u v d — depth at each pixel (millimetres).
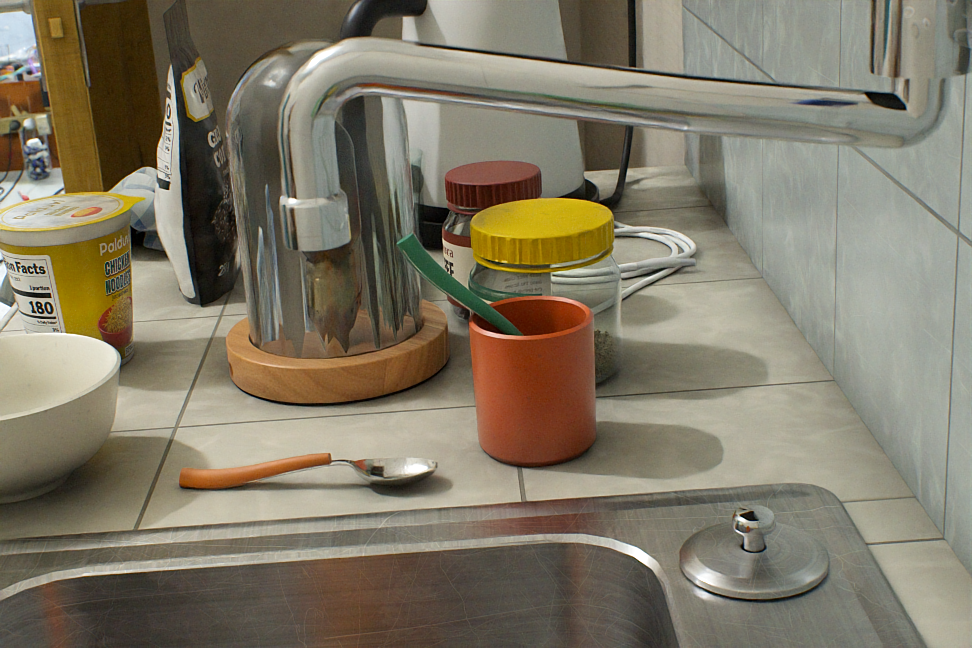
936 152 699
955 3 483
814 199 944
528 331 875
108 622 758
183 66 1093
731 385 930
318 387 935
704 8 1293
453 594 759
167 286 1199
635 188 1395
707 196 1346
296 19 2562
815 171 936
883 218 794
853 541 723
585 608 759
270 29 2566
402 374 949
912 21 486
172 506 818
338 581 755
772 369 951
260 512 804
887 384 809
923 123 504
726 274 1137
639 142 1874
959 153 667
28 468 803
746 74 1131
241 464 865
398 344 961
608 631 757
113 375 834
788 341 995
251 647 764
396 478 810
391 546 754
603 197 1372
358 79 493
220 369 1014
